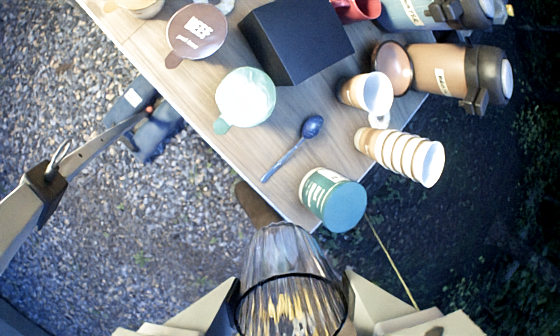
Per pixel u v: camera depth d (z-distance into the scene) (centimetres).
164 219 123.6
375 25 52.3
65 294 107.6
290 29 36.5
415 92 64.5
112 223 112.4
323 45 39.5
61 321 108.8
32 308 94.7
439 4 27.5
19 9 46.8
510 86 33.1
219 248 140.7
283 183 56.9
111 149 101.4
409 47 55.6
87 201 102.8
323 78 52.5
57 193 16.6
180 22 29.7
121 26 33.3
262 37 37.3
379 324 7.9
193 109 44.7
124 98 90.9
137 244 121.3
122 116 92.3
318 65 40.4
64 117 85.5
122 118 92.7
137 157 103.2
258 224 97.5
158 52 38.4
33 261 91.9
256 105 38.6
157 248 126.2
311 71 40.3
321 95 53.6
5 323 65.8
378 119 61.7
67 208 98.8
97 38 80.8
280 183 56.6
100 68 87.1
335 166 60.8
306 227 63.3
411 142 43.9
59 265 101.9
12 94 63.9
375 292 11.4
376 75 46.2
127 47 35.5
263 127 51.1
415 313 7.9
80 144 93.7
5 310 73.2
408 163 43.5
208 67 43.1
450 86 46.6
